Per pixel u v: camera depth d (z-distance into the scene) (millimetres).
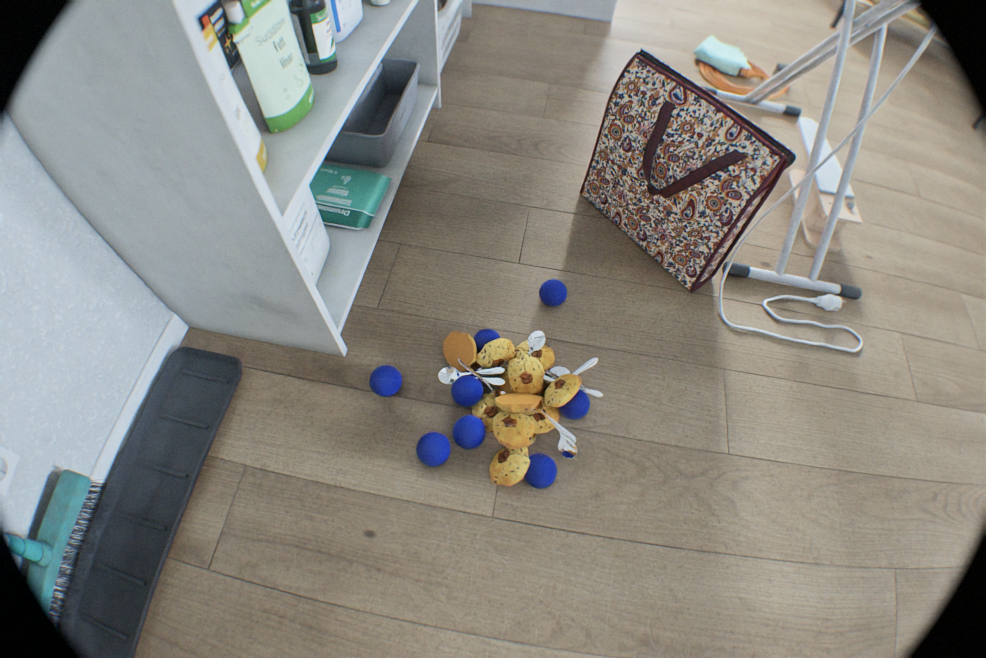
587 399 888
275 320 871
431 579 764
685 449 900
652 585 772
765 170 801
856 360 1021
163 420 870
